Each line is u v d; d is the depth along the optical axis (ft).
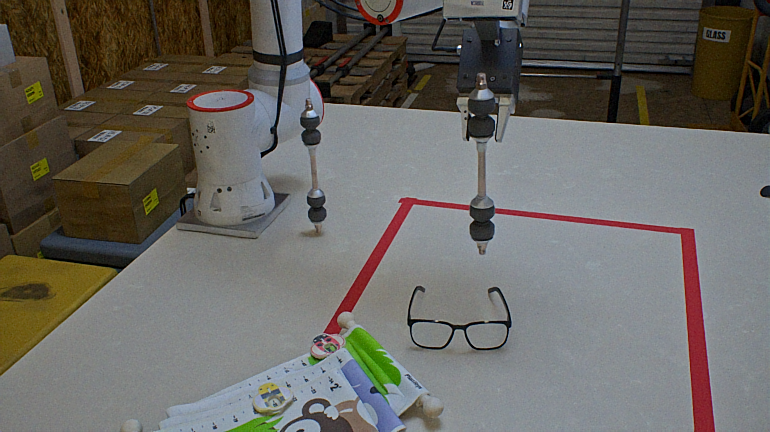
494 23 2.875
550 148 5.379
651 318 3.463
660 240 4.122
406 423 2.886
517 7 2.736
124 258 6.885
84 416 2.973
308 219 4.472
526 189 4.766
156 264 4.041
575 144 5.434
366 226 4.370
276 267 3.976
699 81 15.033
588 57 16.938
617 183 4.809
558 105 14.942
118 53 11.556
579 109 14.689
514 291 3.701
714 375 3.089
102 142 8.659
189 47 13.609
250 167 4.282
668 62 16.327
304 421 2.865
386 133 5.748
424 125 5.885
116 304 3.697
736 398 2.960
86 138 8.770
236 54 14.526
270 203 4.445
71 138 8.784
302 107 4.493
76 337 3.456
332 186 4.891
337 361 3.144
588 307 3.558
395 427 2.770
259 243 4.221
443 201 4.642
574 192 4.706
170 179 7.438
